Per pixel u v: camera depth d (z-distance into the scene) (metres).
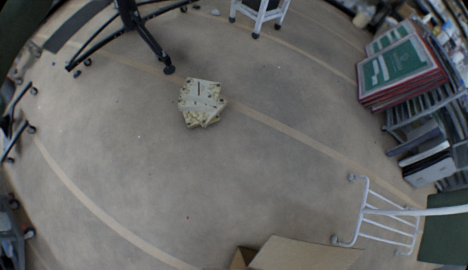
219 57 1.079
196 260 0.666
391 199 0.896
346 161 0.943
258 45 1.174
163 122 0.876
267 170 0.862
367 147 1.008
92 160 0.742
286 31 1.307
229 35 1.177
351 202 0.855
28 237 0.372
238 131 0.914
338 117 1.049
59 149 0.713
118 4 0.723
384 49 0.964
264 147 0.902
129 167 0.770
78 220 0.610
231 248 0.708
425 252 0.342
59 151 0.710
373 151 1.007
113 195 0.706
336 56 1.306
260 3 0.931
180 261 0.652
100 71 0.938
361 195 0.878
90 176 0.711
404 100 0.806
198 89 0.694
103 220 0.649
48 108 0.779
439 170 0.640
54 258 0.452
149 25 1.145
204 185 0.798
